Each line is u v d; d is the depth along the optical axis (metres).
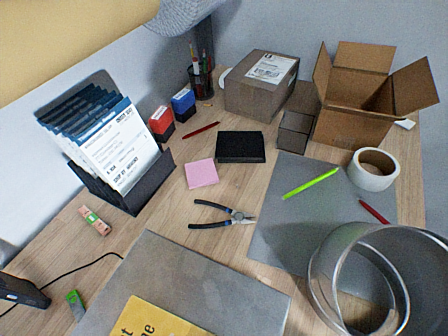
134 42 0.628
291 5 0.721
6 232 0.482
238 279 0.401
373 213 0.501
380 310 0.400
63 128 0.427
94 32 0.330
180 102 0.684
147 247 0.447
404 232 0.324
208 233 0.507
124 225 0.530
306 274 0.428
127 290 0.400
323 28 0.726
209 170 0.605
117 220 0.539
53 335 0.404
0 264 0.491
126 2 0.359
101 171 0.461
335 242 0.335
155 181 0.572
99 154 0.452
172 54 0.785
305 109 0.755
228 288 0.393
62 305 0.433
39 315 0.425
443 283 0.309
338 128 0.598
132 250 0.444
